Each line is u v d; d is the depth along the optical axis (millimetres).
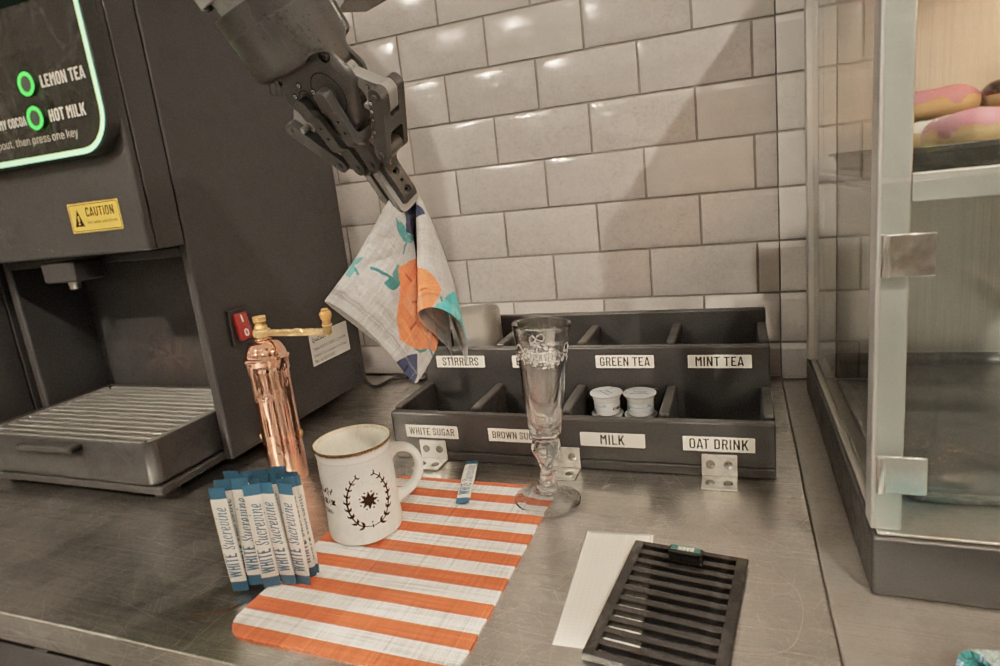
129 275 927
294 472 530
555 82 925
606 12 878
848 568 481
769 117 837
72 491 785
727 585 469
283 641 467
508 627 459
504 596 495
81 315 960
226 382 793
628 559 514
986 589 422
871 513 445
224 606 520
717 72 846
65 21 636
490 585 508
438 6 962
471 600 491
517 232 1002
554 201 969
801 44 804
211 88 782
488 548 561
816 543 520
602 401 739
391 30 997
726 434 632
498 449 731
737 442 629
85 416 846
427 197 1043
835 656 399
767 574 485
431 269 463
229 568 528
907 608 434
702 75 854
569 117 930
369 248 460
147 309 931
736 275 899
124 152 673
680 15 846
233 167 814
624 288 962
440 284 462
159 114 711
